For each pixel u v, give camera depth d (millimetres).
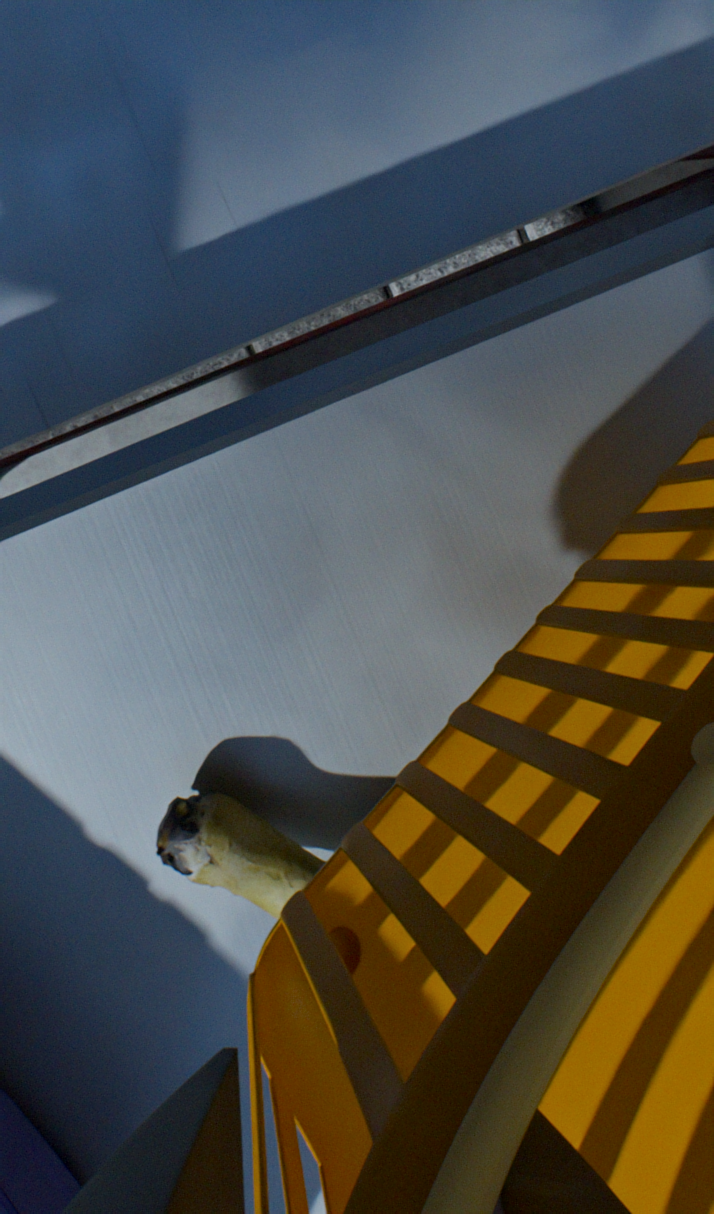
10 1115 213
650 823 94
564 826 167
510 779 166
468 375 219
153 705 218
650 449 219
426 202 361
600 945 86
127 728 218
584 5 362
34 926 217
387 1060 102
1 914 217
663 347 219
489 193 361
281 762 218
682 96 362
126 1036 218
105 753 218
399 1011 155
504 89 361
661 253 225
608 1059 161
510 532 219
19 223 359
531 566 219
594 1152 158
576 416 219
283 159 360
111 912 218
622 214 516
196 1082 100
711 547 184
